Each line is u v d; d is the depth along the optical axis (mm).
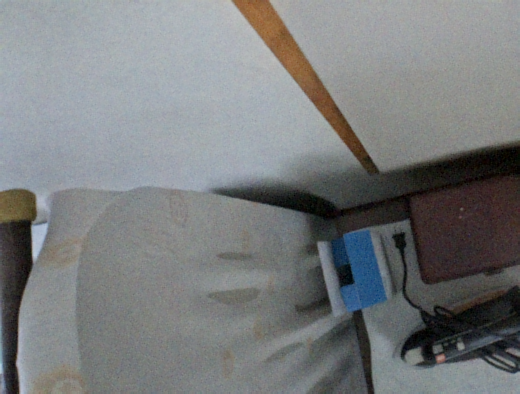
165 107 605
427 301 1130
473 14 479
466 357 1030
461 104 764
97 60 468
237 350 733
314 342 1078
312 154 984
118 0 391
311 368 999
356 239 908
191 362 618
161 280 595
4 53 422
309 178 1191
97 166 751
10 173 694
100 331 486
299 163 1028
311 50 471
